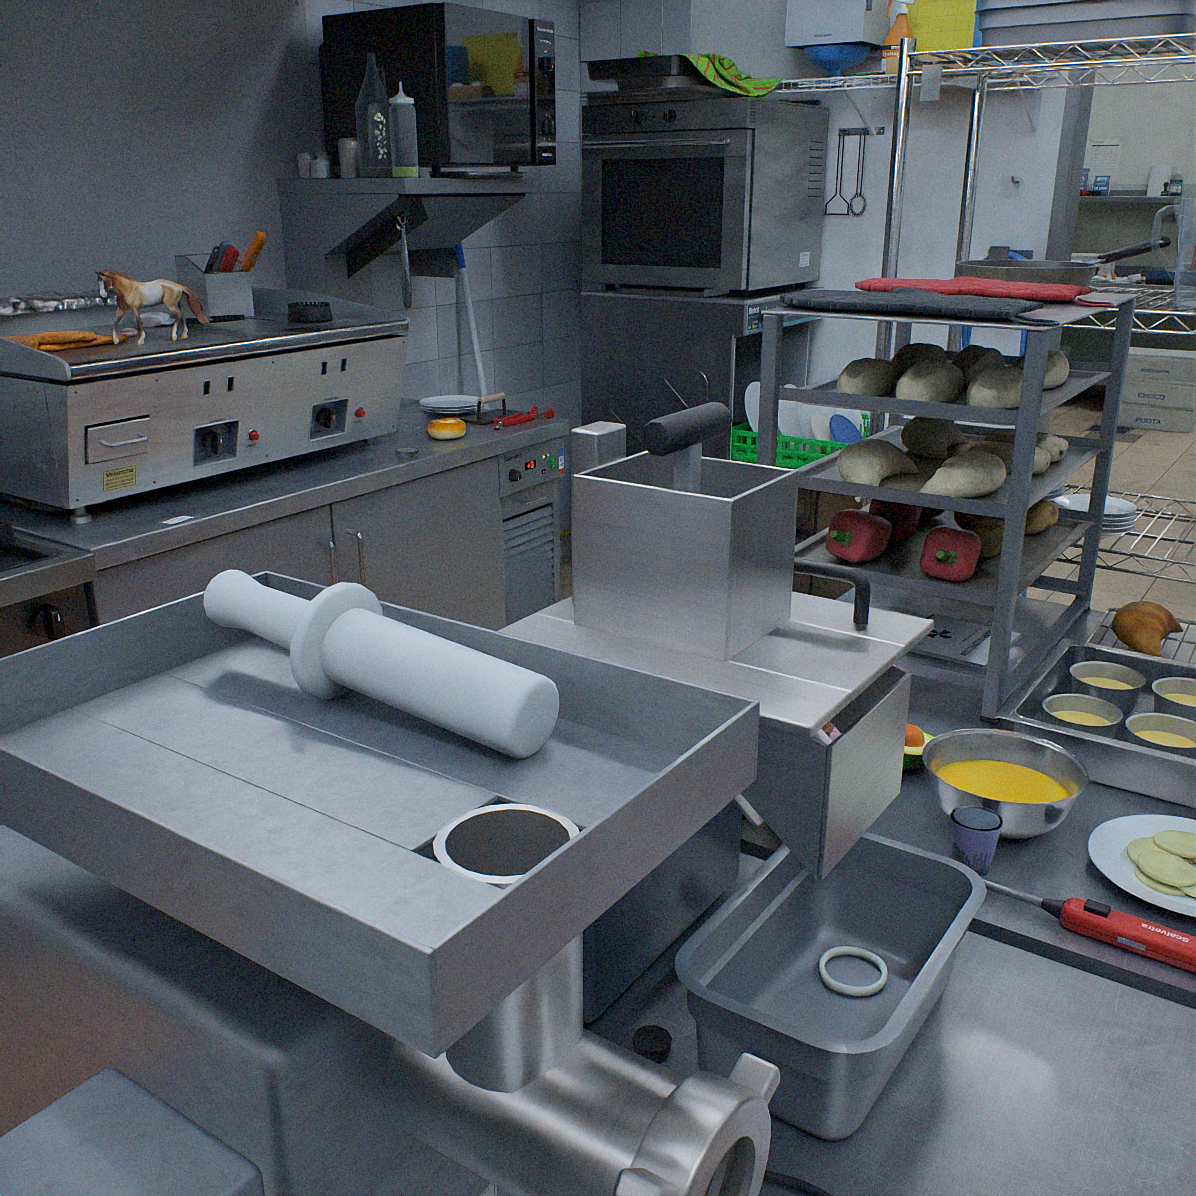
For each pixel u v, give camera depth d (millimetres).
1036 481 1525
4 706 611
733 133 3386
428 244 3548
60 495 2196
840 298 1397
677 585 794
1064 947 988
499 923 401
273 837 513
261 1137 508
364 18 3085
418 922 453
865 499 1976
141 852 461
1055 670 1427
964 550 1445
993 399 1375
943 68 1871
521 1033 505
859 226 3871
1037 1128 798
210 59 3029
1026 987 938
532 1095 511
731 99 3360
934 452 1639
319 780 562
